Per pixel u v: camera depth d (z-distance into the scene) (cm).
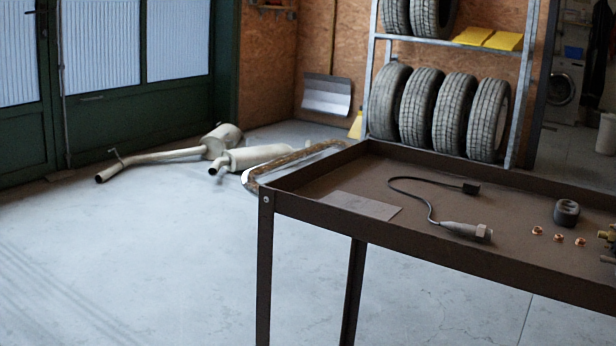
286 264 209.9
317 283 196.8
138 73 331.2
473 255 56.4
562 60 548.7
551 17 328.0
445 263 58.7
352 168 92.9
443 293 193.9
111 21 299.9
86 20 283.3
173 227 235.9
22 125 262.8
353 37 422.5
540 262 60.2
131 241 218.4
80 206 250.1
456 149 341.3
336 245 229.9
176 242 221.4
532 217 74.9
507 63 357.1
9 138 257.0
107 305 169.7
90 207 250.0
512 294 194.2
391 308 182.3
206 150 336.7
